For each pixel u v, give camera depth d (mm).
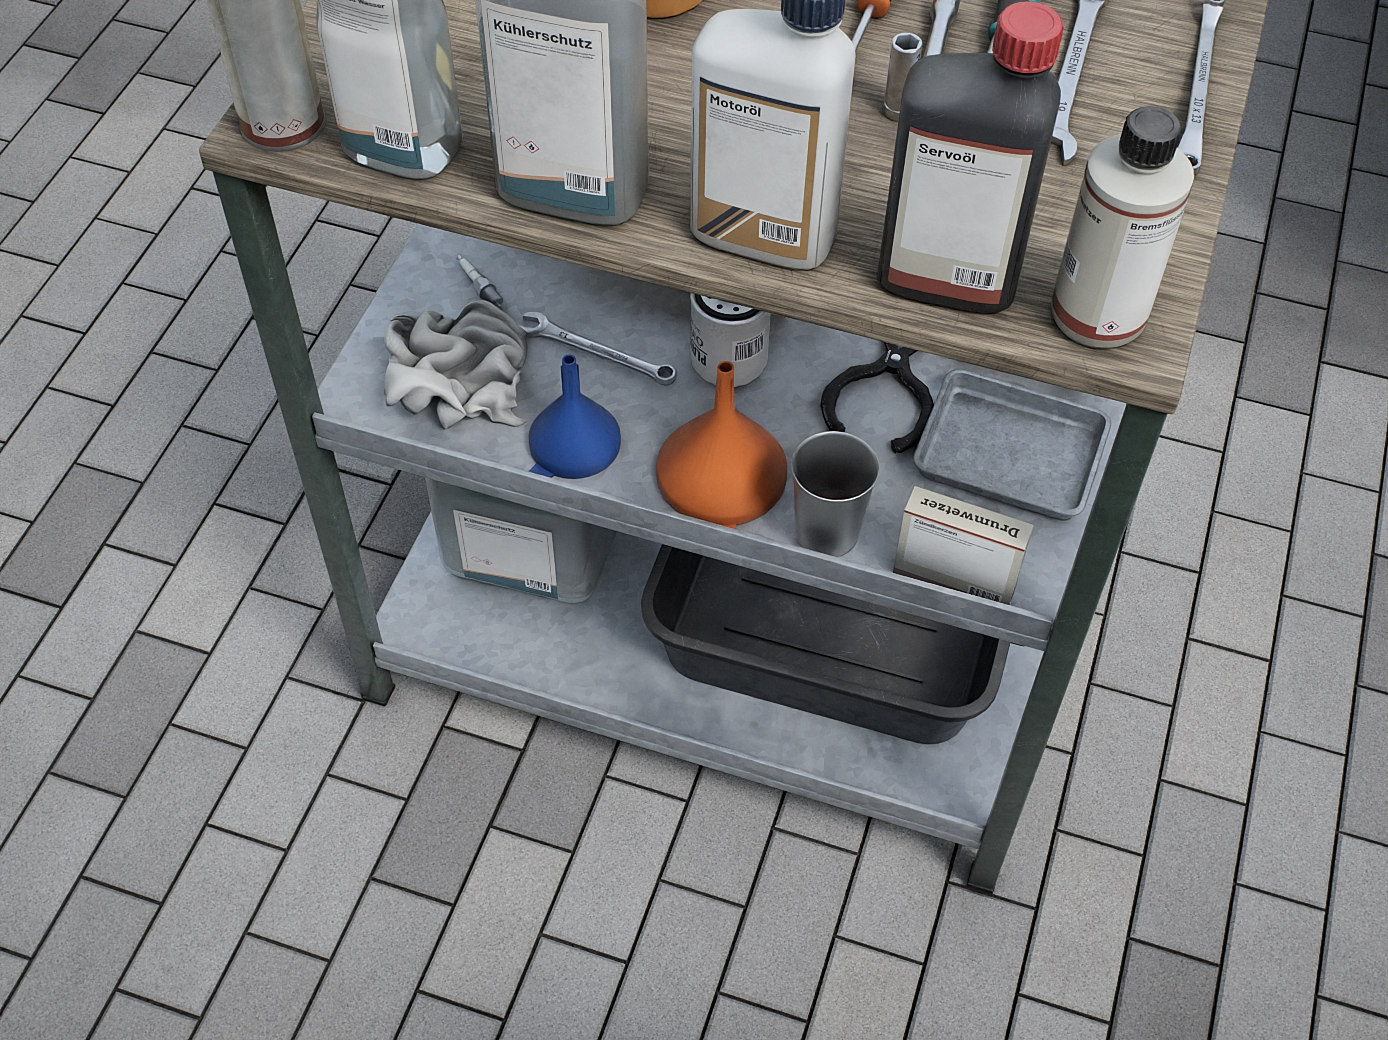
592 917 1867
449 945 1847
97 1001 1808
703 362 1627
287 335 1498
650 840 1920
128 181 2524
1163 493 2210
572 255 1285
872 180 1317
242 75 1273
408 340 1662
